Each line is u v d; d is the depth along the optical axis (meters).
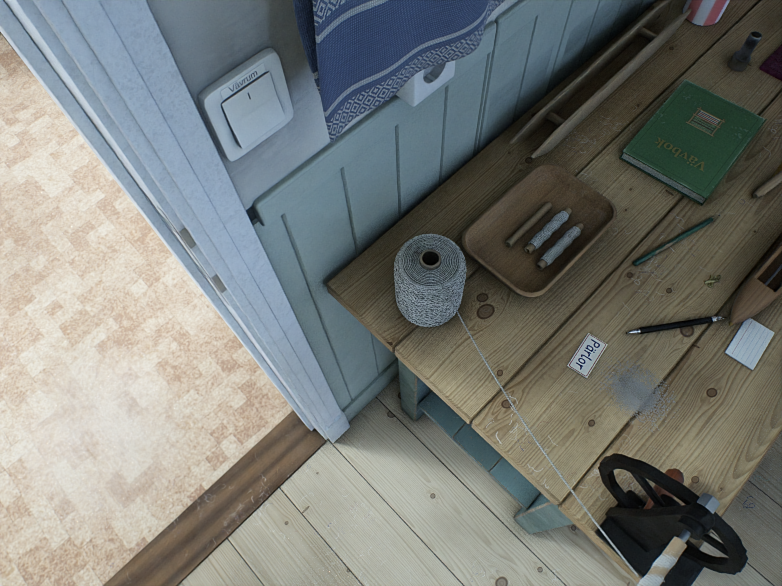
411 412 1.395
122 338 1.600
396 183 0.798
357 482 1.395
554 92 0.968
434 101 0.726
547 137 0.923
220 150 0.505
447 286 0.670
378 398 1.490
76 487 1.417
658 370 0.737
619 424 0.707
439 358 0.757
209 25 0.413
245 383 1.524
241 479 1.405
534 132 0.928
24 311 1.653
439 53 0.484
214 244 0.562
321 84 0.413
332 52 0.404
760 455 0.683
